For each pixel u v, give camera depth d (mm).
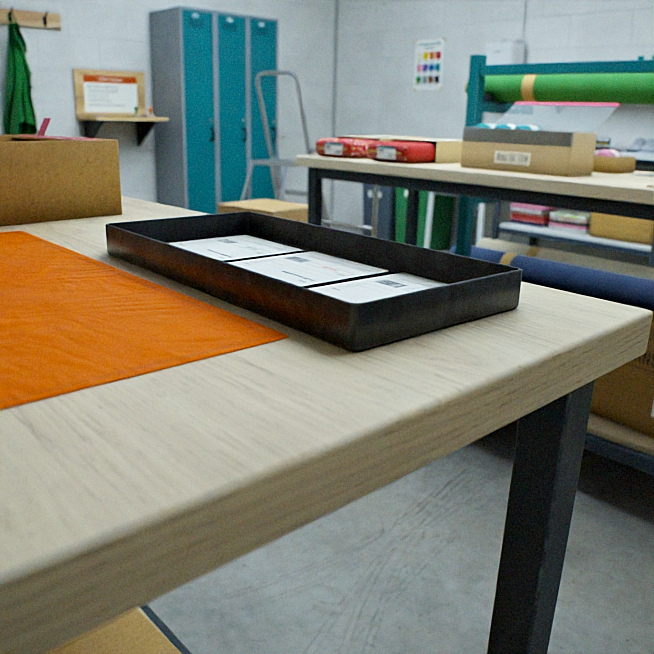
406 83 5669
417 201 2847
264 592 1490
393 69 5744
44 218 824
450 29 5235
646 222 3916
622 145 4410
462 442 347
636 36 4198
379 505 1845
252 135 5286
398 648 1337
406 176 2054
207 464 258
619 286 2453
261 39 5120
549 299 515
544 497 505
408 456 317
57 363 355
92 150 848
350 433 287
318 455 273
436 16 5308
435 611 1443
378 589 1509
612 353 456
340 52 6171
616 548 1669
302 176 6319
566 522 528
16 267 575
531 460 508
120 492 237
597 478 2007
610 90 2337
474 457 2123
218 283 485
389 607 1453
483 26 5011
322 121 6319
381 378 349
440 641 1357
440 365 369
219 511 243
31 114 4377
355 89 6121
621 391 1849
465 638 1366
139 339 397
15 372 341
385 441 301
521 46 4733
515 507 527
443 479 1987
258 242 685
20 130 4412
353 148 2269
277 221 696
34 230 765
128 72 4912
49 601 203
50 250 650
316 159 2343
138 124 5045
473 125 2663
